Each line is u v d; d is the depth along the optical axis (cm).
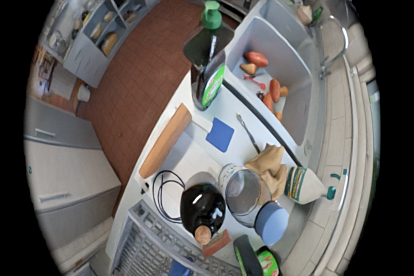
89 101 134.5
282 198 33.2
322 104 34.1
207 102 32.9
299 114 45.2
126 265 28.5
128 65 139.2
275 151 30.6
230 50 40.0
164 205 33.5
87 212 55.4
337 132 20.8
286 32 61.3
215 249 27.9
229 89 41.4
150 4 141.4
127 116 129.7
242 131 36.3
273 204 10.3
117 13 98.7
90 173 74.3
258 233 9.9
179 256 23.3
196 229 14.2
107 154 123.8
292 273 13.8
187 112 25.9
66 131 58.2
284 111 63.1
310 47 46.3
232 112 37.0
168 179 34.6
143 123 128.5
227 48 40.1
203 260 30.4
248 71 65.7
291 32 57.2
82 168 65.6
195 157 35.4
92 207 63.5
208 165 35.1
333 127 24.0
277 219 8.9
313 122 36.6
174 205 33.6
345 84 16.4
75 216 36.7
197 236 13.1
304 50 55.2
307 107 39.6
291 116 52.7
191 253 31.0
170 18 149.1
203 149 35.7
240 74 69.0
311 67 42.4
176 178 34.6
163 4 156.0
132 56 141.0
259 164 32.5
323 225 13.7
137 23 150.1
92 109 132.4
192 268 21.9
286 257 20.8
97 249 55.2
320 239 12.0
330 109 27.9
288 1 49.0
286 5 48.9
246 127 35.7
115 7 86.7
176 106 36.4
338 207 7.7
